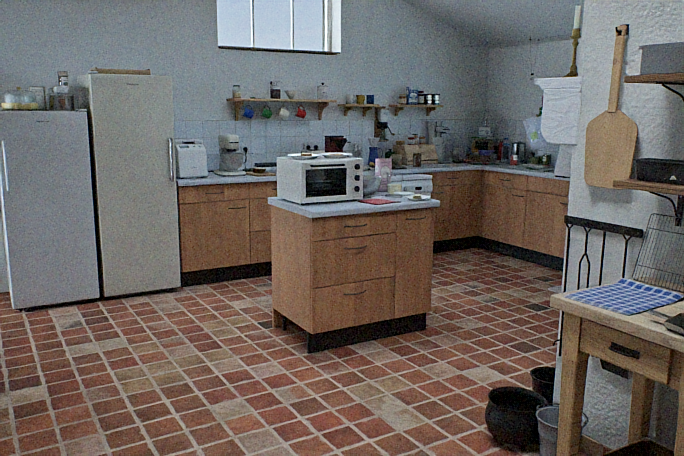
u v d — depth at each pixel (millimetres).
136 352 3853
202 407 3156
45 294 4607
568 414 2168
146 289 4971
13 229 4429
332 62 6181
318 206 3774
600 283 2555
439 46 6780
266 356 3808
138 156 4766
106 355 3804
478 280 5518
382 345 3992
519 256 6279
